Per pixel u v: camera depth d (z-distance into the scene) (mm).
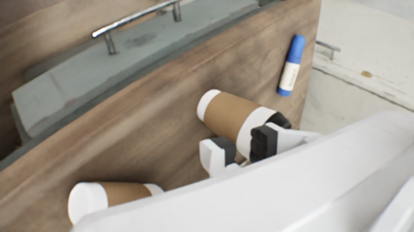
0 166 200
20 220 168
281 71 488
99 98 288
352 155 111
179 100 293
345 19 939
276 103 532
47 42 631
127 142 252
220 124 295
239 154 489
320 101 754
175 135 312
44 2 774
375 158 107
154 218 73
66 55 654
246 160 510
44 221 191
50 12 603
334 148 118
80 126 219
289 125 304
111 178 250
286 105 586
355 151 114
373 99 630
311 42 557
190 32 386
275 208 80
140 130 261
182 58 306
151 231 68
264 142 156
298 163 106
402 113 155
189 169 368
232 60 345
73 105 271
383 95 607
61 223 209
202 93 322
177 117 302
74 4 655
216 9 457
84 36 726
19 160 183
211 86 332
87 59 336
